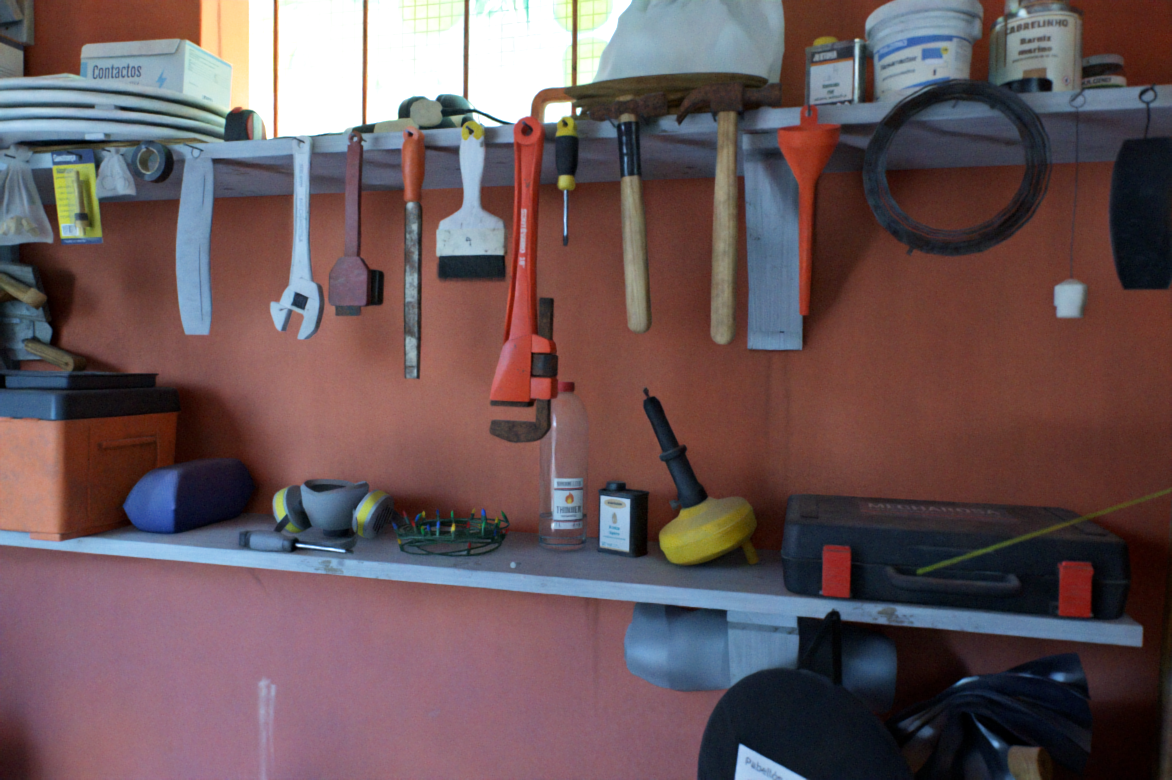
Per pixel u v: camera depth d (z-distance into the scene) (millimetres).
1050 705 1035
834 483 1349
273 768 1635
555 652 1479
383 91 1706
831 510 1185
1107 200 1237
